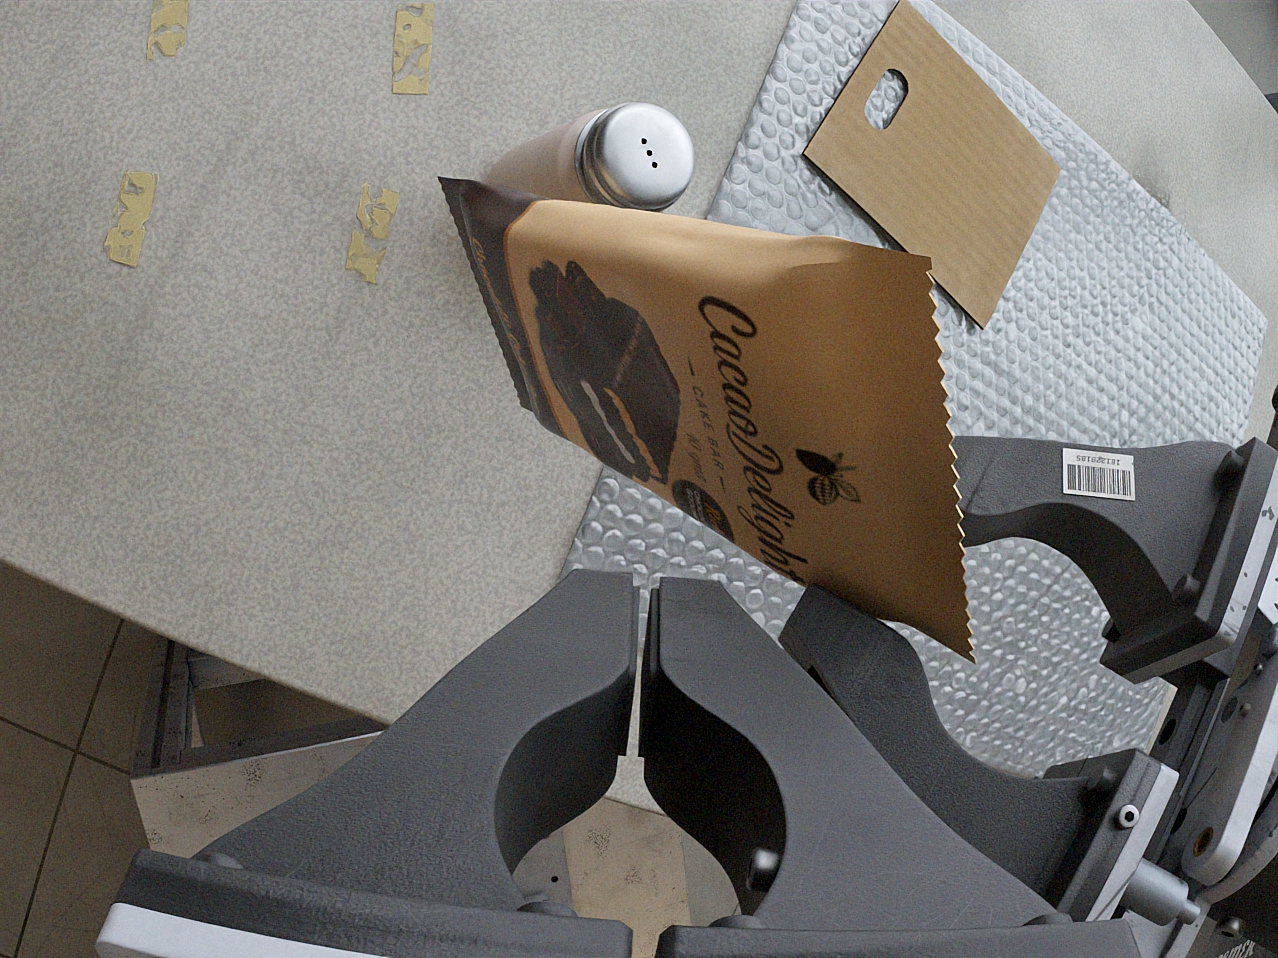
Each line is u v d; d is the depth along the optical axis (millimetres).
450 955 68
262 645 382
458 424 409
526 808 112
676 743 118
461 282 405
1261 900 145
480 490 415
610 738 120
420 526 406
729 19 446
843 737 108
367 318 390
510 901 84
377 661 402
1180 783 163
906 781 161
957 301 503
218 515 372
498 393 415
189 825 675
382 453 397
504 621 424
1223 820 144
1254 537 161
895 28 479
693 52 439
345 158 381
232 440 372
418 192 394
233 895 70
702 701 112
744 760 109
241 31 357
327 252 382
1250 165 634
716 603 131
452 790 96
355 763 97
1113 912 151
